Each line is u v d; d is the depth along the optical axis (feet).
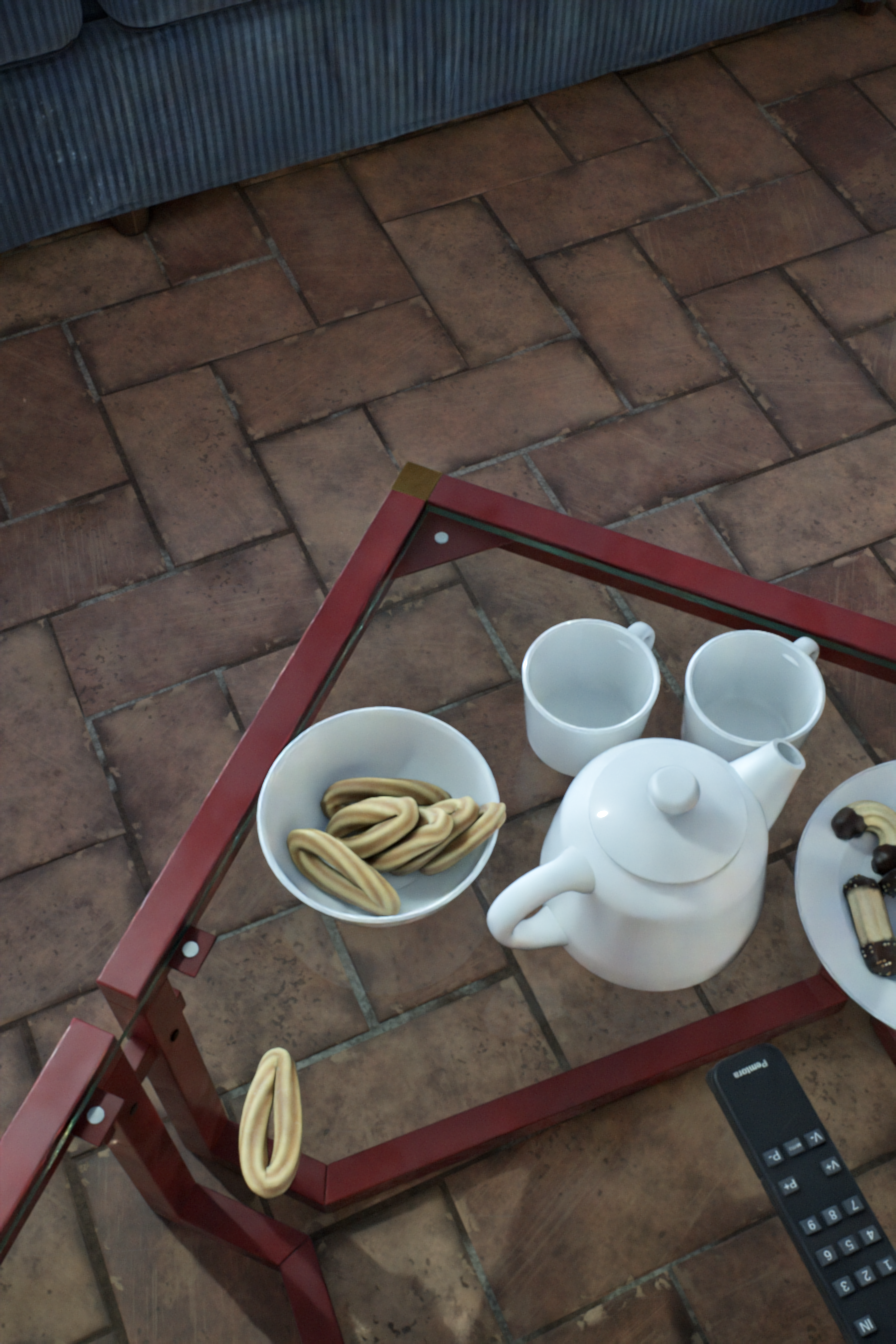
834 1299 2.631
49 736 4.755
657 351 5.677
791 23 6.809
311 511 5.256
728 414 5.498
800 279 5.887
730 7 6.261
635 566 3.594
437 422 5.484
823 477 5.329
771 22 6.428
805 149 6.320
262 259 5.975
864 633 3.483
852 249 5.979
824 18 6.821
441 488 3.732
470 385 5.585
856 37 6.741
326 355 5.674
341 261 5.960
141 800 4.626
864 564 5.113
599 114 6.456
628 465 5.366
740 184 6.199
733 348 5.683
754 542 5.169
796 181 6.207
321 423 5.485
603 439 5.435
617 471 5.351
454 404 5.533
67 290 5.876
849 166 6.257
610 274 5.911
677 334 5.727
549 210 6.120
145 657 4.920
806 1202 2.720
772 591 3.551
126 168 5.634
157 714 4.798
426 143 6.355
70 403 5.544
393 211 6.122
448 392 5.566
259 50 5.480
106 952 4.351
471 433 5.454
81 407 5.532
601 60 6.206
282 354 5.678
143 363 5.654
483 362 5.653
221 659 4.914
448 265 5.946
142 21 5.123
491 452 5.403
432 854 3.013
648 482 5.321
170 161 5.693
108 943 4.367
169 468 5.368
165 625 4.990
